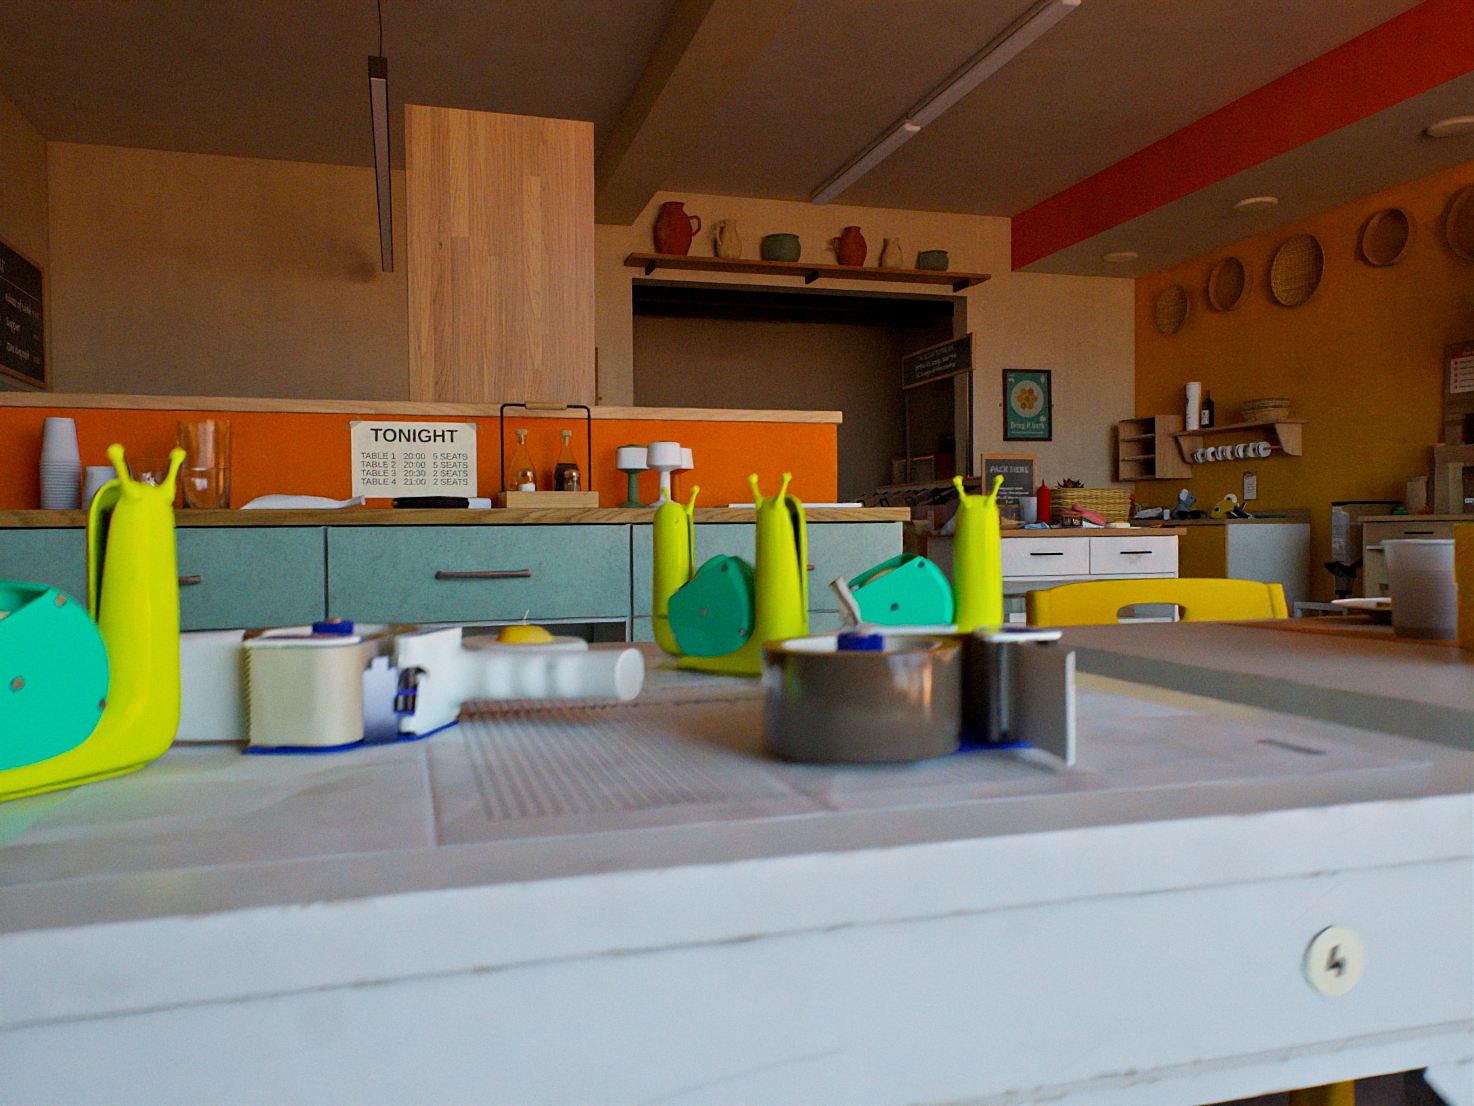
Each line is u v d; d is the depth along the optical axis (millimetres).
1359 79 5205
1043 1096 382
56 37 5101
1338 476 6637
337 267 6854
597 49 5244
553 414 2650
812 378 11971
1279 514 7054
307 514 2092
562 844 365
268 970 308
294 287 6787
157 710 488
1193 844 392
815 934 359
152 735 486
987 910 371
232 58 5323
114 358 6521
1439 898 430
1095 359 8350
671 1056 346
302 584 2096
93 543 484
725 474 2783
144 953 299
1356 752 502
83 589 1995
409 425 2569
